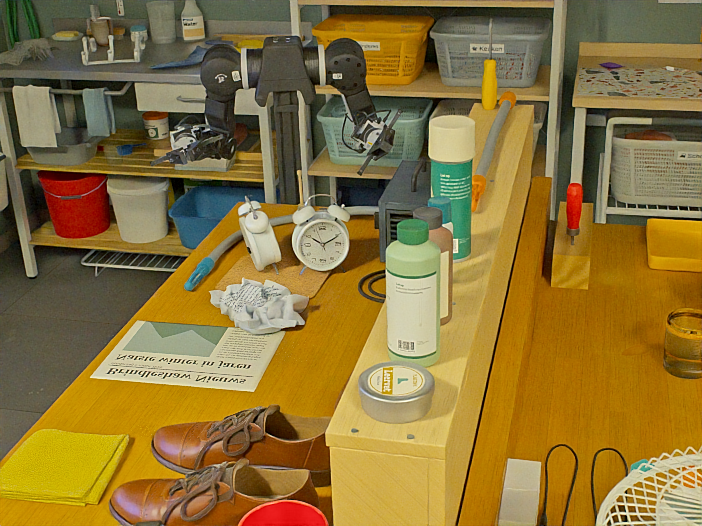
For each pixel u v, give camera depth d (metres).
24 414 3.190
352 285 1.946
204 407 1.570
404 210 1.966
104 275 4.120
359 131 2.381
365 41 3.527
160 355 1.722
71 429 1.527
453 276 1.358
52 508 1.356
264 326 1.801
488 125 1.972
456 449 1.103
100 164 3.894
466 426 1.192
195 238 3.883
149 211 3.927
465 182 1.349
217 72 2.407
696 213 3.393
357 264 2.033
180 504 1.277
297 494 1.241
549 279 1.941
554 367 1.643
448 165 1.333
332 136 3.714
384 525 1.067
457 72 3.526
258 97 2.432
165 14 4.080
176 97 3.598
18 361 3.499
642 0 3.615
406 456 1.021
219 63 2.395
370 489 1.050
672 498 0.887
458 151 1.322
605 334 1.737
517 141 1.875
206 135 2.449
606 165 3.382
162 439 1.434
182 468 1.409
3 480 1.396
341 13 3.902
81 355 3.522
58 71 3.634
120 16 4.131
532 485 1.231
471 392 1.222
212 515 1.267
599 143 3.878
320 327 1.795
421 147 3.844
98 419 1.549
